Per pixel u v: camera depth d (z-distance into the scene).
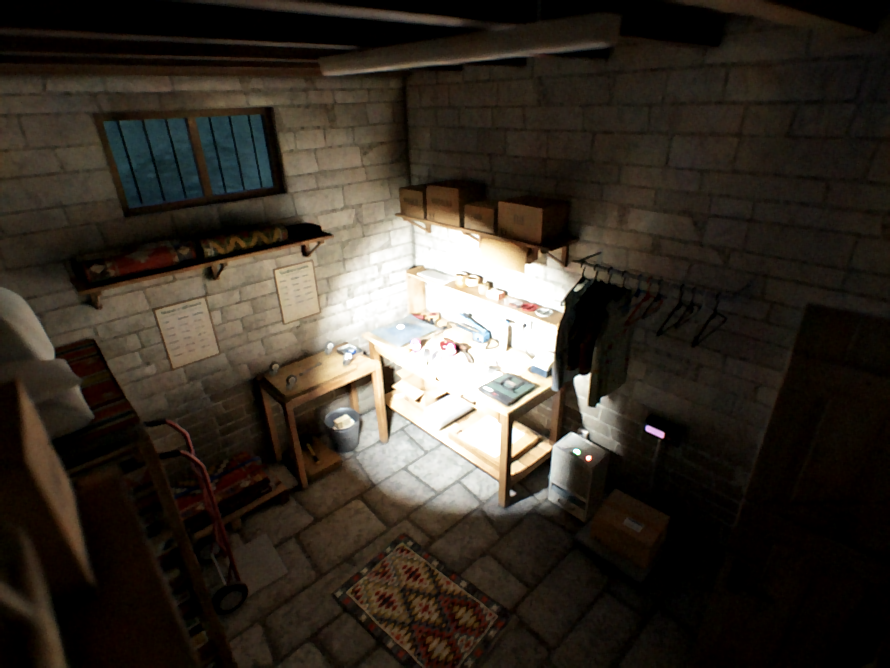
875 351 1.276
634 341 2.935
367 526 3.269
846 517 1.449
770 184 2.170
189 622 2.134
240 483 3.319
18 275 2.489
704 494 2.910
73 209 2.559
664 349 2.803
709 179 2.347
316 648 2.552
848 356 1.320
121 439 1.569
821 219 2.074
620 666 2.424
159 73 2.560
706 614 1.929
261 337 3.525
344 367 3.606
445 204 3.371
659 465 3.011
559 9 1.393
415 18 1.136
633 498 3.047
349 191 3.650
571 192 2.928
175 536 1.748
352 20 1.540
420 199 3.555
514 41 1.194
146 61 2.079
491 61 2.688
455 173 3.598
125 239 2.761
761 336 2.398
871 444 1.355
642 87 2.439
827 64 1.905
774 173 2.148
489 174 3.359
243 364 3.492
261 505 3.477
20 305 1.841
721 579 1.807
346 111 3.438
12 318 1.752
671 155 2.440
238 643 2.584
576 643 2.533
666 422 2.909
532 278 3.371
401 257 4.197
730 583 1.783
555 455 3.217
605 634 2.569
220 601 2.656
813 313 1.339
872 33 1.766
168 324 3.057
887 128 1.839
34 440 0.705
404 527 3.254
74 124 2.458
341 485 3.627
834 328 1.318
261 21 1.364
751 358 2.466
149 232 2.832
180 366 3.188
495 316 3.769
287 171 3.281
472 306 3.930
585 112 2.701
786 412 1.473
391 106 3.673
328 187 3.525
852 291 2.076
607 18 1.030
